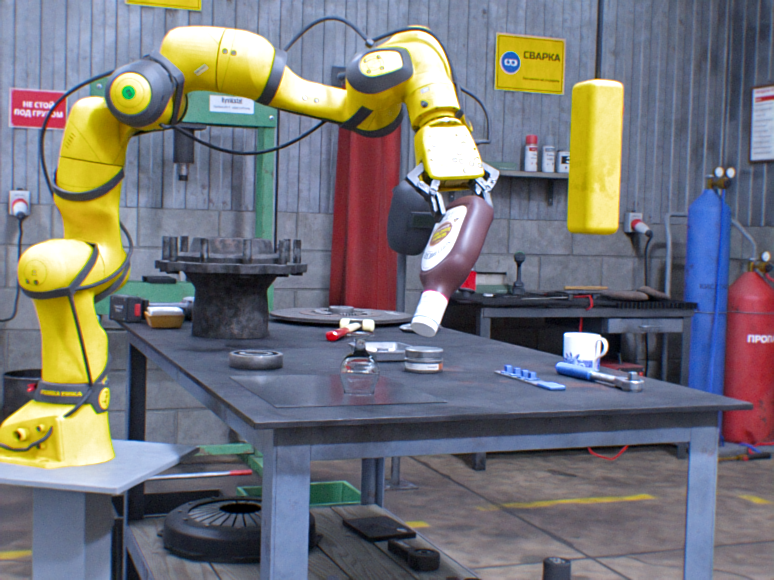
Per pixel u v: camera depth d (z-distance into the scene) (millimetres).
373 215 5168
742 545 4011
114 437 5282
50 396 1867
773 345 5725
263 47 1834
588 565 3719
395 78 1796
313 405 1749
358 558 2976
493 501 4553
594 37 6086
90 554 1896
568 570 2235
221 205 5403
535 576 3585
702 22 6338
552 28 6000
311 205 5565
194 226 5363
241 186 5441
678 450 5508
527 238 6007
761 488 4925
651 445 5848
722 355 5666
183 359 2290
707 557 1946
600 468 5245
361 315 3214
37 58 5065
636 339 6289
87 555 1885
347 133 5539
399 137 4755
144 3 5218
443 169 1753
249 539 2902
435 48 1832
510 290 5793
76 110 1852
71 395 1862
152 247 5301
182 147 4876
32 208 5094
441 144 1770
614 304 5291
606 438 1859
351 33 5598
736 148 6314
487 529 4128
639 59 6204
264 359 2163
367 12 5622
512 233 5973
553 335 6097
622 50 6162
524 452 5570
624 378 2040
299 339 2747
